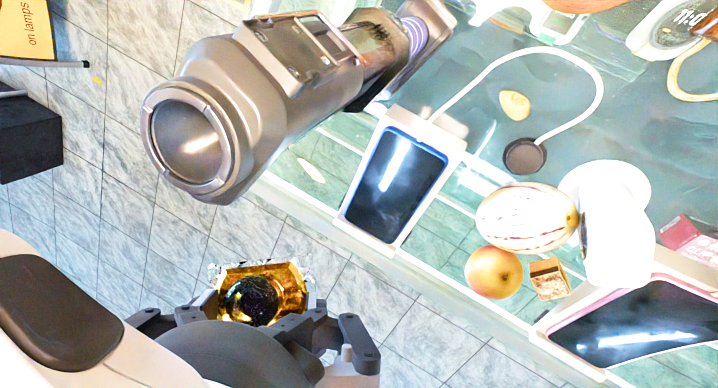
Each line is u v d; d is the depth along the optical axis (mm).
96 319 94
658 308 396
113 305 2713
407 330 1853
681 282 374
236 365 126
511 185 406
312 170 523
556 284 439
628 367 1534
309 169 523
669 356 1461
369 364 182
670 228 795
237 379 120
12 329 78
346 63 169
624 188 353
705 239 730
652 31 493
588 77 746
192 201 1985
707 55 693
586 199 353
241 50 121
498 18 681
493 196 411
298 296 282
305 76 130
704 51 692
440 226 1550
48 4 1595
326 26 171
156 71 1708
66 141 2125
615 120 762
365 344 198
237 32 122
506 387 1792
